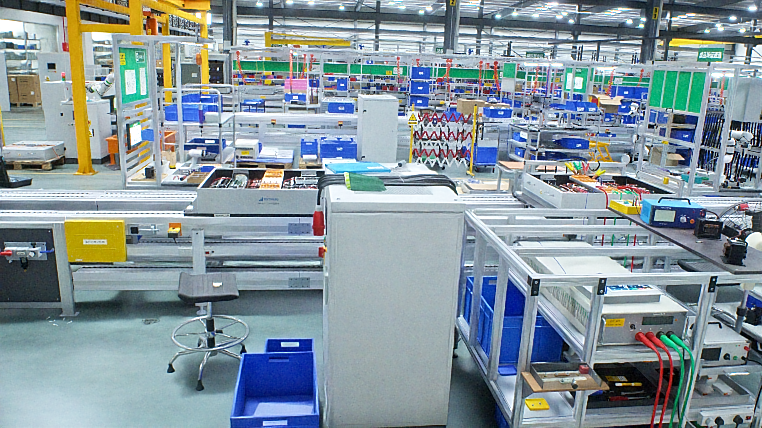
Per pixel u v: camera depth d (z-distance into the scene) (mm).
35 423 2857
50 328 3866
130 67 5078
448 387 2799
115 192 4732
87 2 8686
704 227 2962
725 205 5201
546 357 3112
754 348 3967
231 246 4129
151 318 4095
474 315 3241
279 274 4228
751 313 4012
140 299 4404
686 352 2579
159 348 3680
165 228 4036
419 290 2642
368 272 2589
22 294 4005
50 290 4022
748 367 2648
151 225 4012
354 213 2509
